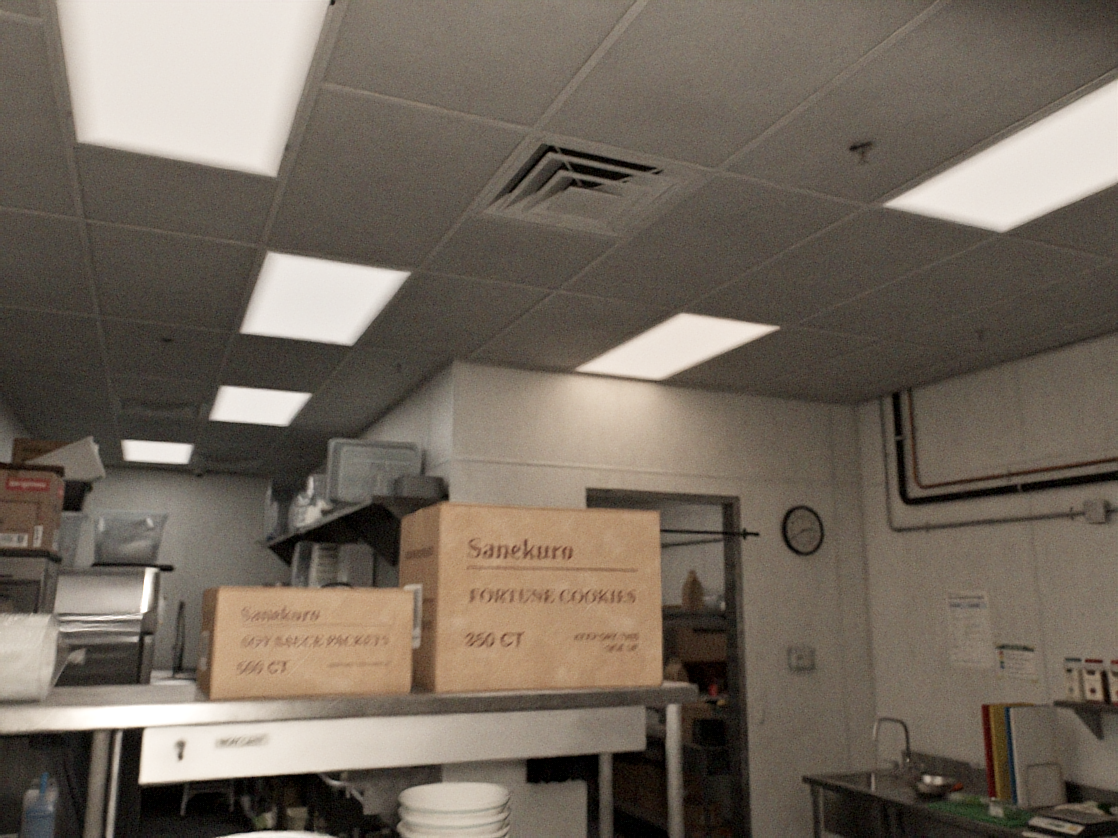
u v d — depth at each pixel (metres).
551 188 2.916
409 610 1.472
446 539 1.483
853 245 3.429
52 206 3.128
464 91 2.411
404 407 5.978
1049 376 4.802
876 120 2.545
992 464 5.082
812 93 2.411
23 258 3.605
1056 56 2.244
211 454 8.432
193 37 2.174
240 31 2.150
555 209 3.023
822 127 2.584
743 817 5.256
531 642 1.504
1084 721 4.359
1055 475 4.723
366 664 1.429
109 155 2.766
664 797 7.027
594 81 2.360
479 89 2.402
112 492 9.109
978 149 2.688
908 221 3.212
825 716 5.596
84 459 5.255
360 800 4.583
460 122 2.565
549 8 2.072
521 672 1.489
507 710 1.452
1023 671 4.799
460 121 2.559
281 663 1.375
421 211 3.151
